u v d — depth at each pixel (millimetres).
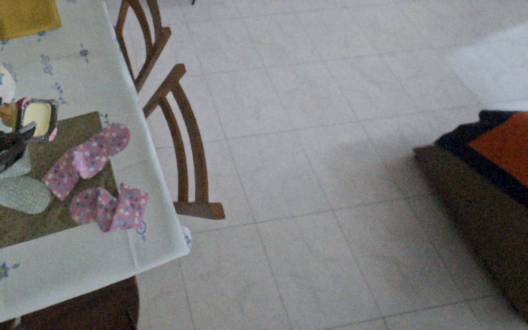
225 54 1742
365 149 1469
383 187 1378
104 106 763
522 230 1075
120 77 796
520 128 1037
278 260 1220
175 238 609
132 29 1821
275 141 1479
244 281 1180
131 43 1766
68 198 648
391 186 1382
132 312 786
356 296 1164
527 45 1834
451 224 1305
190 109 684
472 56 1780
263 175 1393
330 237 1267
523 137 1038
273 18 1895
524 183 1052
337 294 1166
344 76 1685
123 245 605
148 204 646
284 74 1682
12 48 848
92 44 862
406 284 1189
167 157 1425
